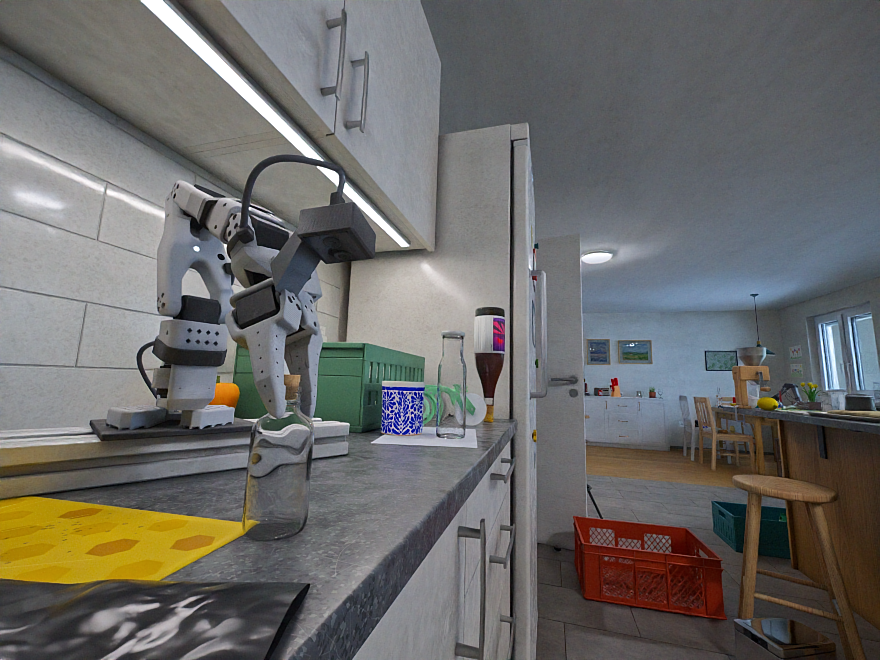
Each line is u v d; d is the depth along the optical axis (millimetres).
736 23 1437
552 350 2546
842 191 2602
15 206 515
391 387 694
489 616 672
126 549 212
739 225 3185
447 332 690
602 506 3214
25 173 525
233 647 130
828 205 2801
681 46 1540
